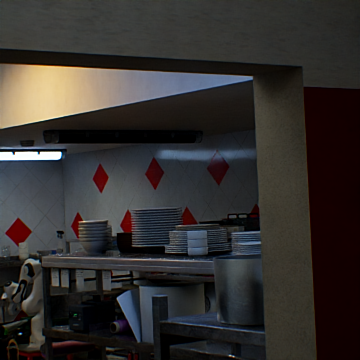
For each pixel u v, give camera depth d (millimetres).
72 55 1711
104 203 9147
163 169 8395
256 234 4265
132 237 4947
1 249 9318
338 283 2018
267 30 1940
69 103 5674
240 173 7594
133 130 7005
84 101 5543
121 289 8492
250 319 2294
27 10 1634
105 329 5157
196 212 8043
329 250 2008
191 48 1828
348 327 2029
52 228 9644
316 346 1974
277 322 2064
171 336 2523
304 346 2001
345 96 2057
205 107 5593
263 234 2094
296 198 2011
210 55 1854
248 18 1913
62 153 8706
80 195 9484
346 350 2022
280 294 2055
